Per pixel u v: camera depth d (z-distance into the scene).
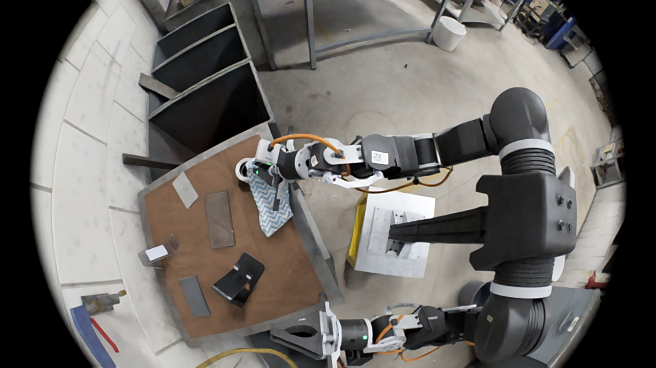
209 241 0.484
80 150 0.280
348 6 1.896
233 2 0.912
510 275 0.183
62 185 0.202
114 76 0.447
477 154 0.312
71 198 0.227
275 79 1.625
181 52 0.745
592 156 1.535
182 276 0.459
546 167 0.178
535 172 0.171
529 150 0.197
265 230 0.469
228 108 0.903
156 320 0.364
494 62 1.765
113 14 0.358
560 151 1.519
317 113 1.545
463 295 1.174
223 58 0.933
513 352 0.129
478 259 0.253
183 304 0.440
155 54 0.781
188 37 0.918
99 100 0.367
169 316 0.423
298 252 0.481
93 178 0.324
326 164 0.334
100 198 0.339
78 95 0.261
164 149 0.754
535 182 0.168
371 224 0.898
